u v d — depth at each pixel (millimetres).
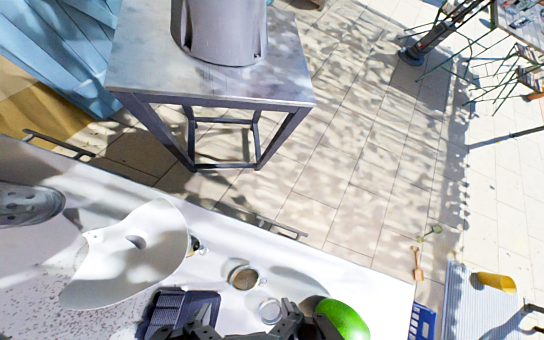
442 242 1447
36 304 227
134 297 252
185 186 1112
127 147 1107
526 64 3319
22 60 667
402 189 1538
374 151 1611
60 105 908
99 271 245
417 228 1434
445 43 2768
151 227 279
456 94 2316
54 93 856
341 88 1797
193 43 382
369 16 2466
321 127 1554
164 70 378
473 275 1408
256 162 1163
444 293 1294
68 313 230
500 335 1283
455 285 1334
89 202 277
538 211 1893
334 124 1604
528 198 1929
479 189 1783
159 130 531
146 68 369
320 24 2100
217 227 309
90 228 266
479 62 2833
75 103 935
